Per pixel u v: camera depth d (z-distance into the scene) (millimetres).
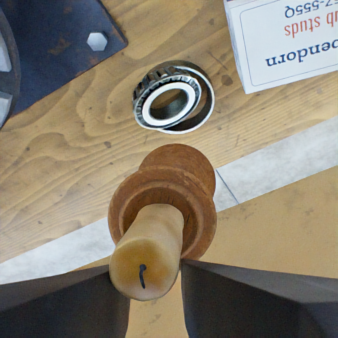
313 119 405
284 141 1470
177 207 129
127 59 360
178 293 311
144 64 363
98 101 390
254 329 52
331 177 311
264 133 416
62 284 60
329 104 393
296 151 1503
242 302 56
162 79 326
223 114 400
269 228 308
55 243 1877
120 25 339
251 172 1574
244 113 399
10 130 413
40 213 500
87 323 66
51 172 453
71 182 464
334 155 1516
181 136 419
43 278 69
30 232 525
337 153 1510
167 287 80
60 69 354
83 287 64
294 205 311
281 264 278
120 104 392
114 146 428
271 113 400
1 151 432
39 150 431
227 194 1658
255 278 60
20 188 470
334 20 288
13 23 326
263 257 291
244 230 321
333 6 282
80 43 338
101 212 499
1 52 246
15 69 263
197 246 131
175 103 378
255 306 51
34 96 373
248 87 325
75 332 60
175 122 387
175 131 396
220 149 431
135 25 339
